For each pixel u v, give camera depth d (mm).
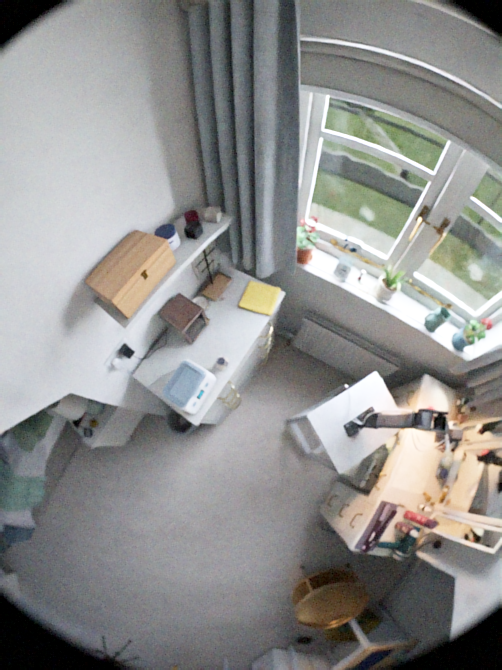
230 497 1350
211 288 1190
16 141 162
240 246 1047
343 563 996
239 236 986
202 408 907
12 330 357
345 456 867
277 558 1071
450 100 245
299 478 1425
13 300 339
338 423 945
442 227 664
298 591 801
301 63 377
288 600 814
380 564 930
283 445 1556
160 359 1008
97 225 499
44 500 1004
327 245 1122
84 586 597
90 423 1031
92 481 1291
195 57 305
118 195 506
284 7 147
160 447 1518
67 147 284
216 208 750
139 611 584
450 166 466
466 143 316
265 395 1748
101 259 573
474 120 242
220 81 370
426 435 882
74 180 357
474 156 329
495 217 467
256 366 1638
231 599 822
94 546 940
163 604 704
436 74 193
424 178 576
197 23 195
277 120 471
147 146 481
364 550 592
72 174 342
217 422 1340
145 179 556
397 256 941
